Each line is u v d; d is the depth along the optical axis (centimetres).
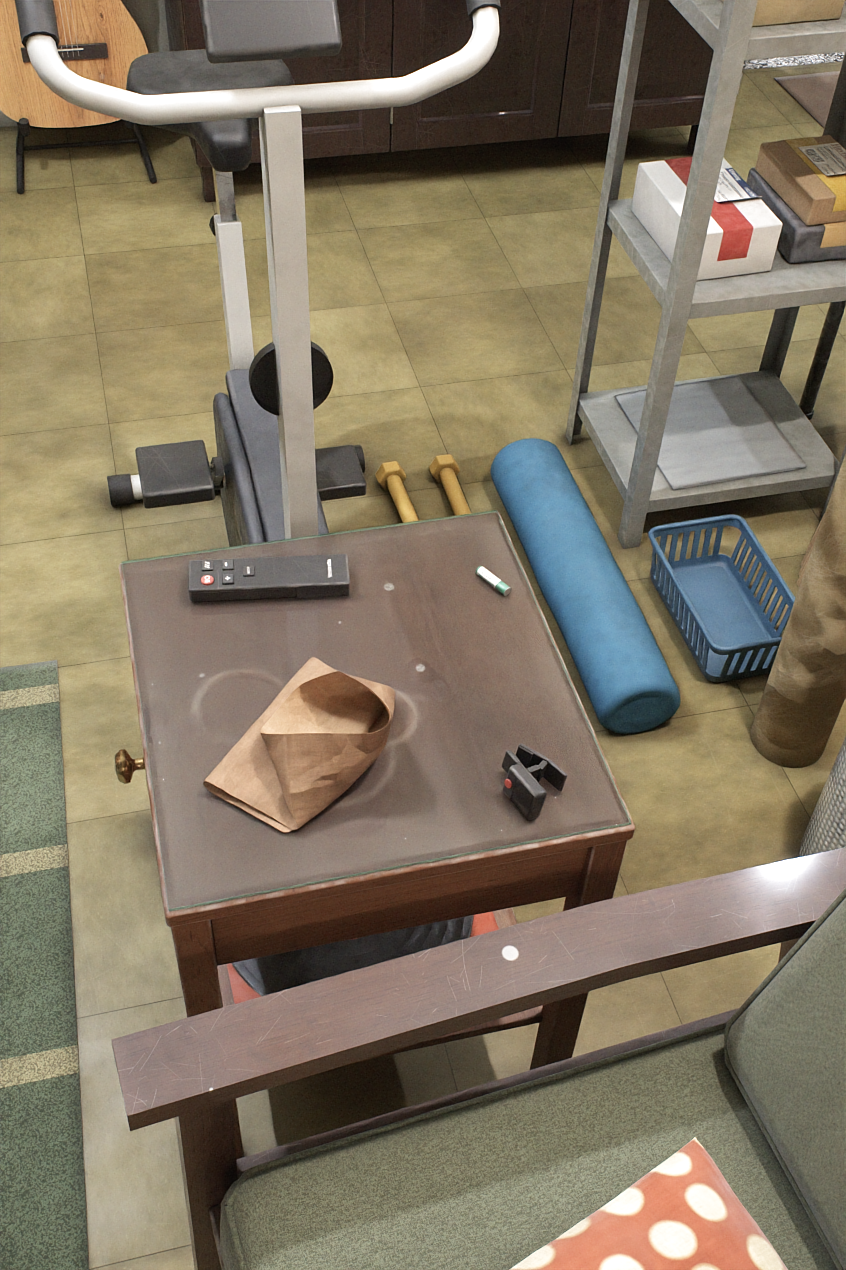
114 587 219.1
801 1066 111.0
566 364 266.8
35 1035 164.5
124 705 201.7
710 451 233.0
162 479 174.2
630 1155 114.8
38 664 206.4
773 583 213.4
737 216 197.6
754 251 198.9
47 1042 163.9
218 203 182.0
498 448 247.6
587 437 250.7
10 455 241.4
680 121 316.4
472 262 292.0
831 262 204.8
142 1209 151.0
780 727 192.9
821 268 203.5
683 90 311.6
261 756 120.9
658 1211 102.5
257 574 136.5
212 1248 127.6
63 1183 152.4
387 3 280.4
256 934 118.8
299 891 113.5
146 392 255.8
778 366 248.9
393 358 266.3
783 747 195.1
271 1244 106.7
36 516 230.4
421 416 253.5
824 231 200.6
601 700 195.5
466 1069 163.6
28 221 297.3
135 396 254.8
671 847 187.2
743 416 240.2
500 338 272.3
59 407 251.6
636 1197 104.2
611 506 237.3
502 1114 116.4
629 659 196.5
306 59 284.7
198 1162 113.3
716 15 172.9
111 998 168.5
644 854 186.2
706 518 220.7
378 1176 111.3
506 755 120.7
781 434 236.9
